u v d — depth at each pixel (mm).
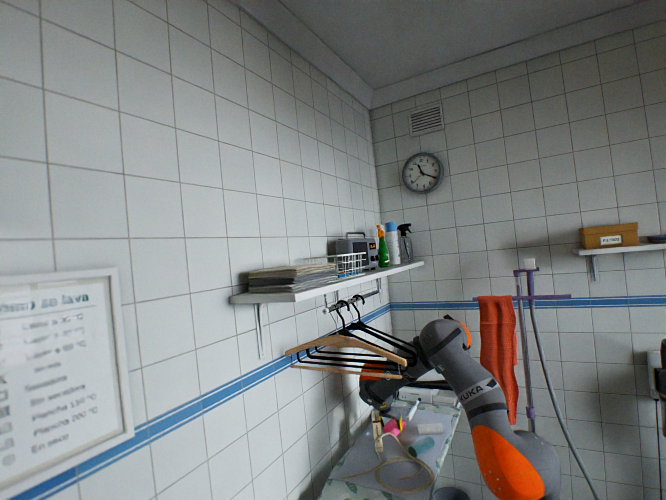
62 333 630
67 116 681
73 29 703
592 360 1630
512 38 1650
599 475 1624
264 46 1283
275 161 1275
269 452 1092
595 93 1587
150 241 816
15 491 537
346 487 1181
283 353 1205
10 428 548
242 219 1095
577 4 1426
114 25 782
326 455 1373
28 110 623
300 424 1247
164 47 898
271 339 1158
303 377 1293
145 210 812
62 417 614
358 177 1923
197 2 1012
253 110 1193
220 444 930
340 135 1776
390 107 2104
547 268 1716
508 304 1600
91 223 704
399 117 2077
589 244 1486
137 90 821
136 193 796
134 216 787
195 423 870
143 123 827
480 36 1613
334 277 1131
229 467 948
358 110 2022
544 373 1590
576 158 1637
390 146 2113
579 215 1640
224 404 957
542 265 1727
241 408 1010
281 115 1336
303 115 1479
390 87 2030
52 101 659
